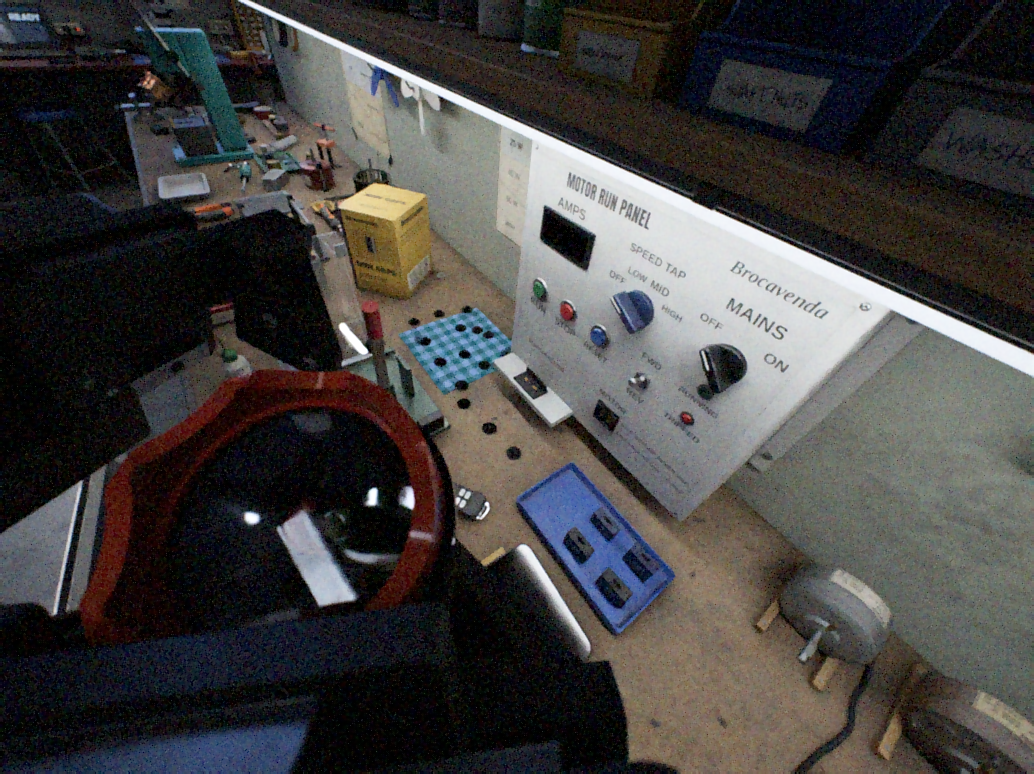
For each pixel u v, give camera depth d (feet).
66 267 0.320
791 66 0.651
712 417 1.273
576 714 0.175
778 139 0.702
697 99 0.780
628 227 1.250
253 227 0.452
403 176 3.704
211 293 0.442
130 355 0.453
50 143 9.590
